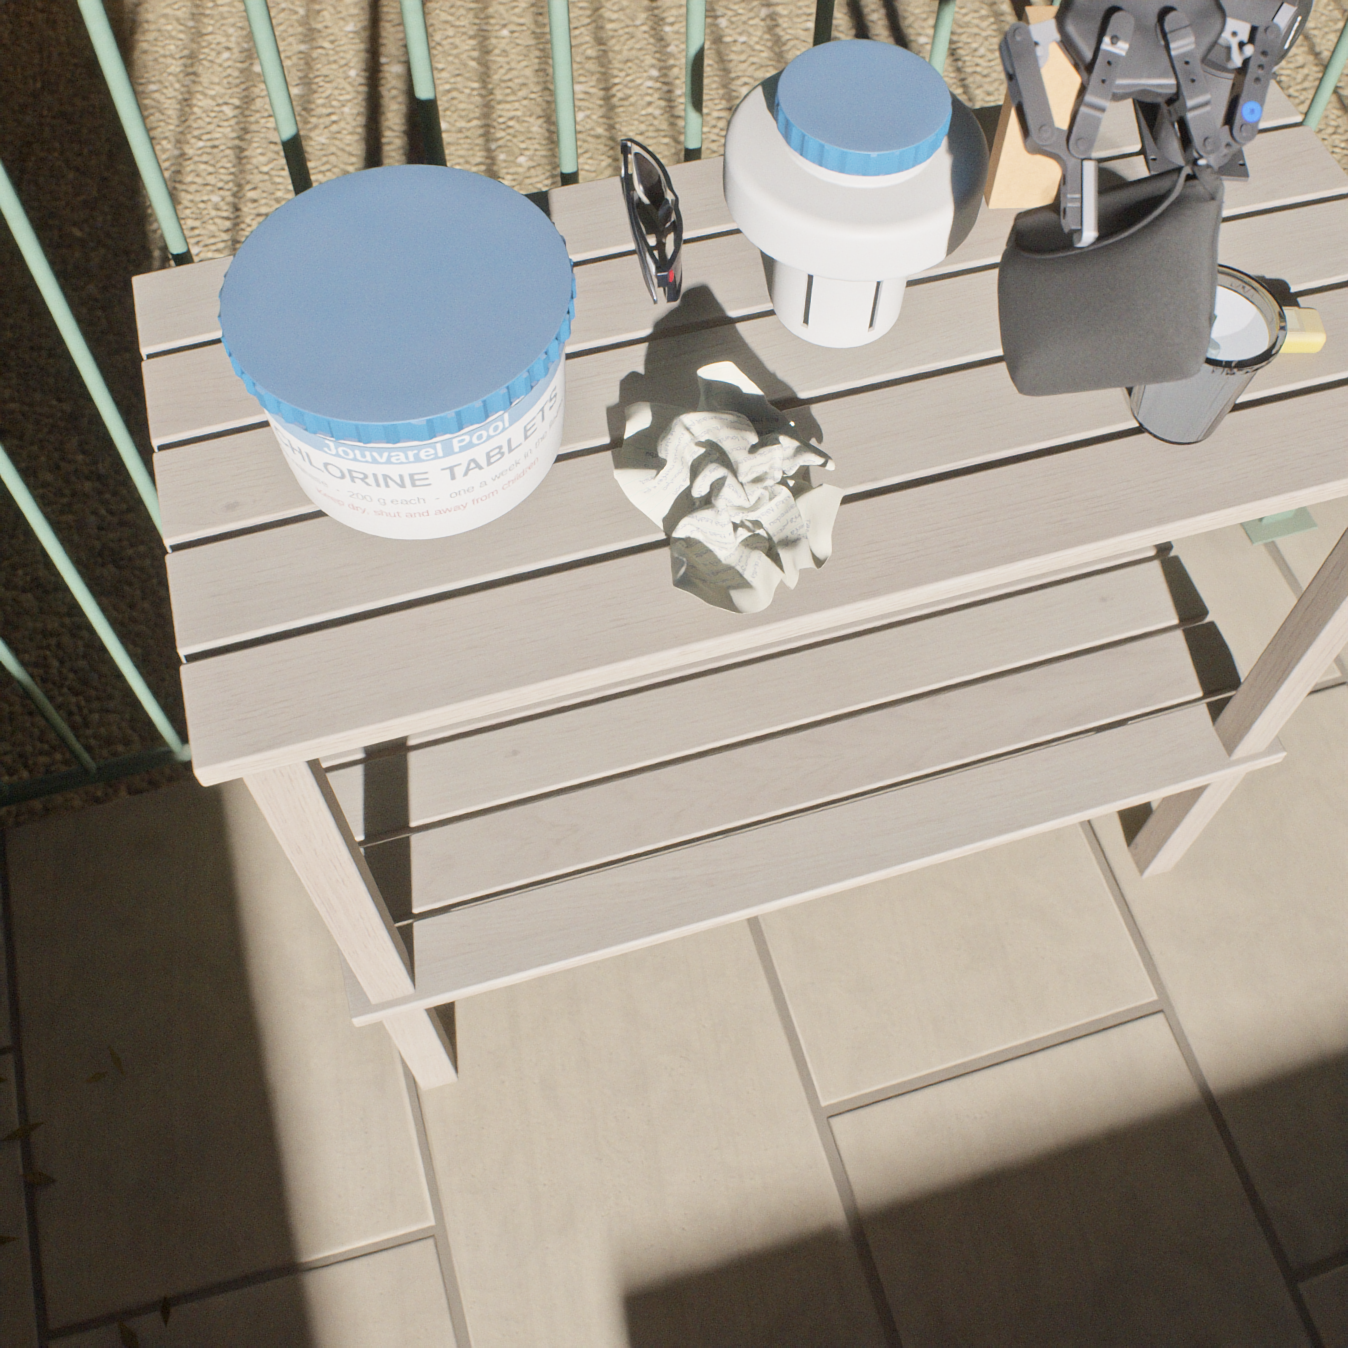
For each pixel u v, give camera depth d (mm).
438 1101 1493
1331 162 1094
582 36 2376
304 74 2321
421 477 837
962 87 2324
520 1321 1386
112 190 2180
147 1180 1445
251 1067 1507
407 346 810
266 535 900
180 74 2321
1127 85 678
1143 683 1411
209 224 2142
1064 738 1394
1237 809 1675
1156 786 1354
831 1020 1544
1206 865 1638
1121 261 690
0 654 1363
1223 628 1802
